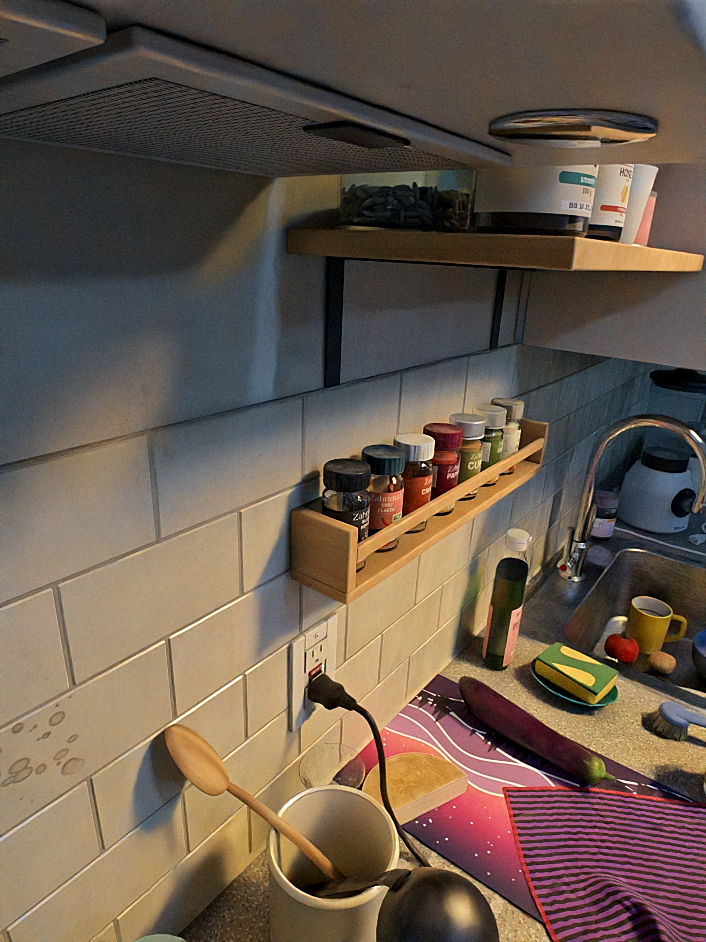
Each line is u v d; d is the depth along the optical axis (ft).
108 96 0.546
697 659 3.781
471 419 2.242
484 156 0.842
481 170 1.175
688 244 2.215
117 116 0.636
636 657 3.915
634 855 2.072
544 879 1.983
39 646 1.187
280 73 0.527
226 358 1.416
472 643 3.226
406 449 1.922
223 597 1.589
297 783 2.164
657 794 2.324
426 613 2.702
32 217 0.994
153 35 0.424
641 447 5.935
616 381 4.456
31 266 1.014
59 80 0.497
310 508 1.748
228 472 1.486
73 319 1.097
